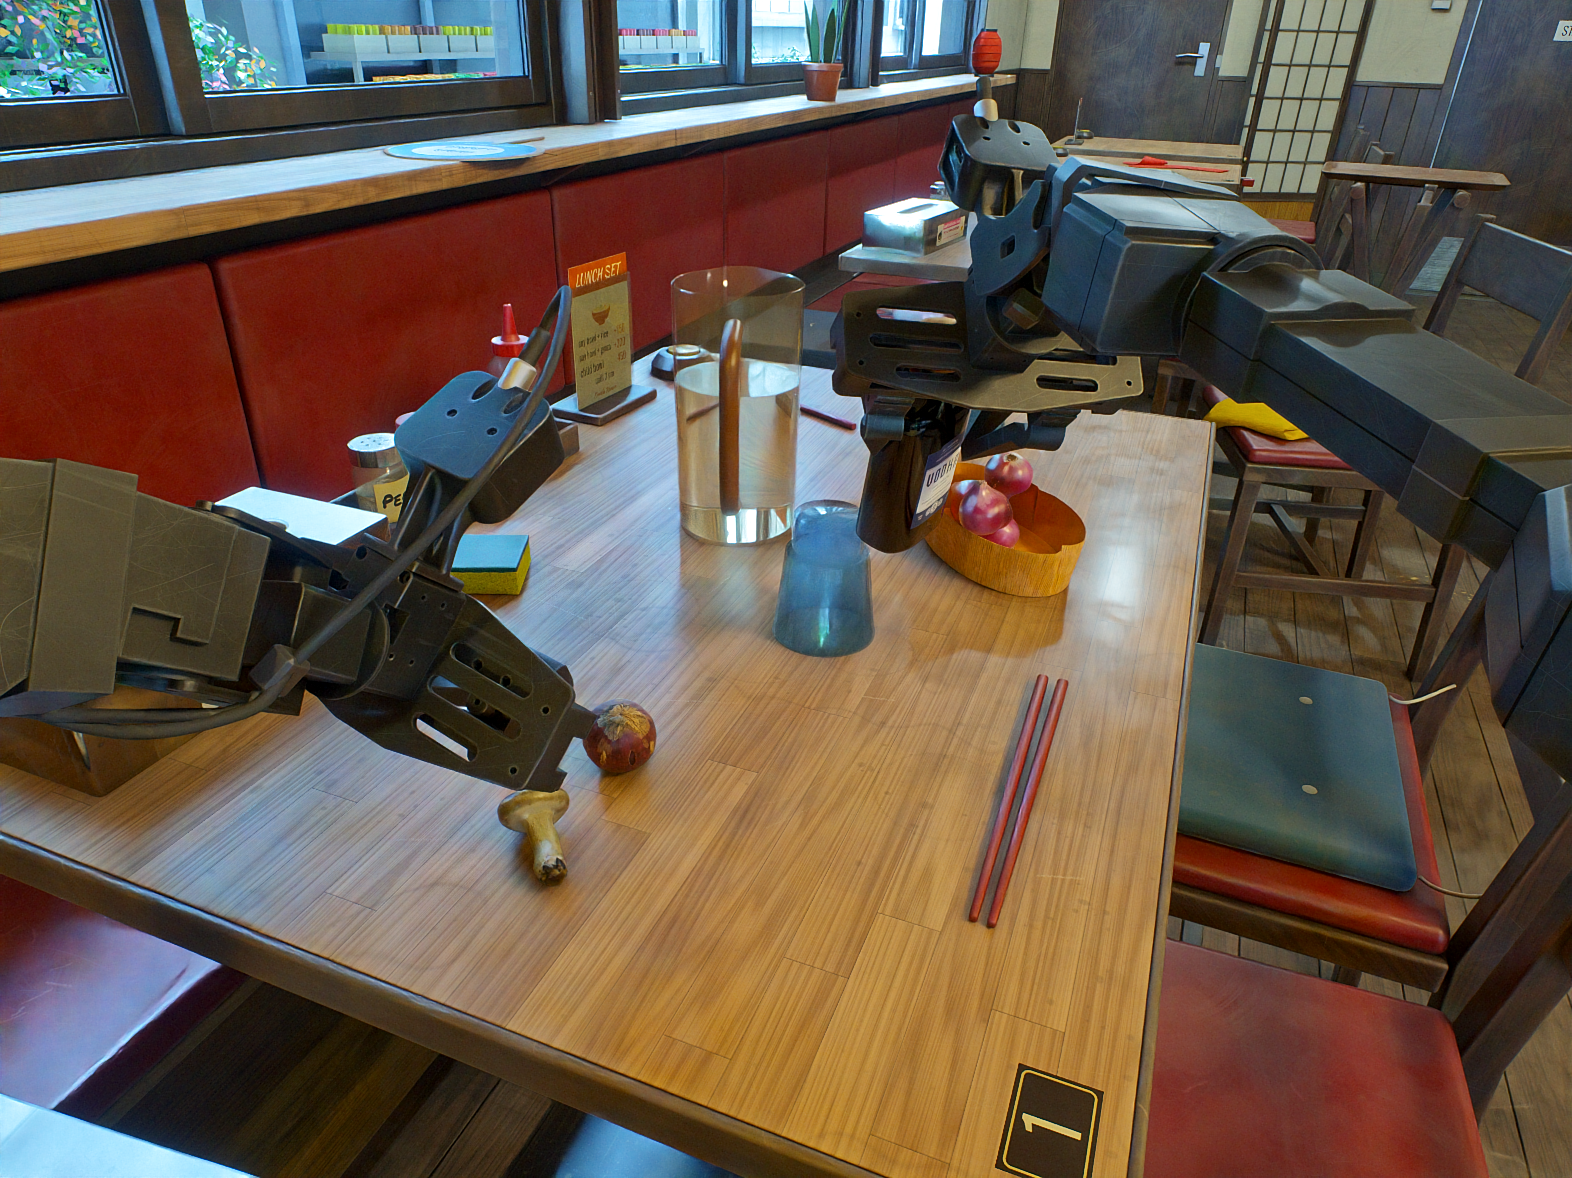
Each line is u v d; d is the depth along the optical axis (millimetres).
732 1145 413
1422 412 230
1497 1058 762
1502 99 4686
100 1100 727
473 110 1638
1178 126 5148
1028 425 537
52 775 581
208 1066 838
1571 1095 1227
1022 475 871
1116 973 482
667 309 2158
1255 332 280
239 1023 860
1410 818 975
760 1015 457
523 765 377
